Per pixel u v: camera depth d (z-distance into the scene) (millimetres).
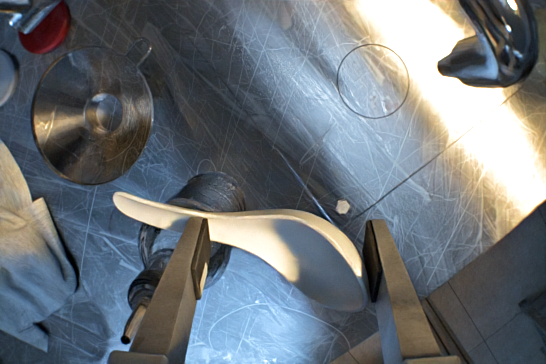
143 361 122
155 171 450
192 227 185
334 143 430
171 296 151
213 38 413
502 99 416
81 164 403
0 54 416
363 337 482
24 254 439
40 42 415
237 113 436
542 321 1259
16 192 446
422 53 410
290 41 412
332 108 424
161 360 123
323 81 419
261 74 419
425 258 462
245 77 420
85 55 377
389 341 145
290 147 432
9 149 448
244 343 486
